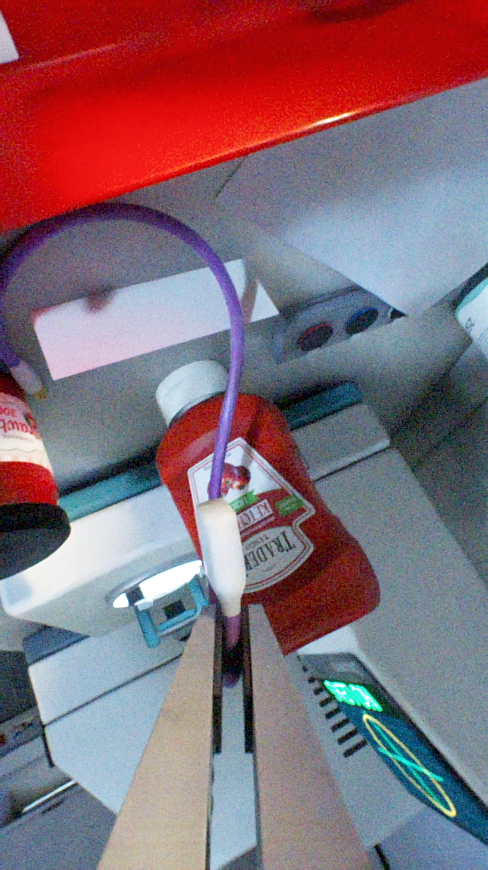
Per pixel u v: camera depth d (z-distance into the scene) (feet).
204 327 0.680
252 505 0.831
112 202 0.555
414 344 1.393
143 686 2.145
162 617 2.275
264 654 0.423
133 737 2.060
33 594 1.013
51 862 8.635
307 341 0.974
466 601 1.070
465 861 3.673
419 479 2.255
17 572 0.723
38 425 0.893
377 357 1.351
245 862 8.814
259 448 0.855
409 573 1.088
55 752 2.018
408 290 0.990
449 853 3.945
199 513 0.423
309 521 0.799
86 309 0.666
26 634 2.385
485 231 0.990
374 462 1.201
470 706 0.980
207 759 0.332
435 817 3.930
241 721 2.114
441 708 0.975
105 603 1.266
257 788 0.328
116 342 0.647
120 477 1.138
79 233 0.584
